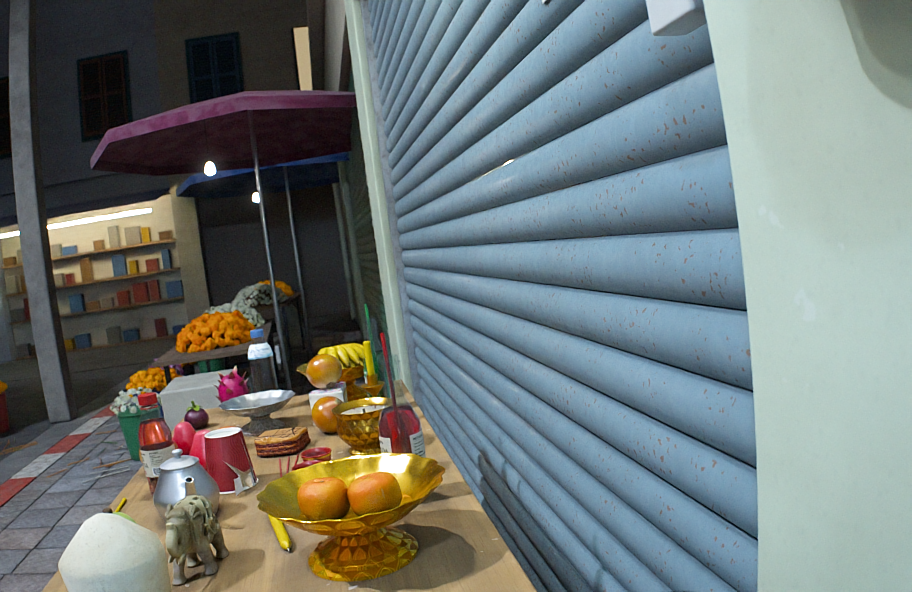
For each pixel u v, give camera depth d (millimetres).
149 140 5037
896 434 322
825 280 373
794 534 425
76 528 2950
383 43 2800
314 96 4076
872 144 317
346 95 4200
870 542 344
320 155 6152
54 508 3267
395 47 2539
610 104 812
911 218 297
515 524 1667
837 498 377
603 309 916
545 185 1087
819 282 379
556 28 943
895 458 323
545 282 1183
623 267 827
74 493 3510
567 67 924
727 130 452
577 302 1013
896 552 320
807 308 394
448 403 2459
